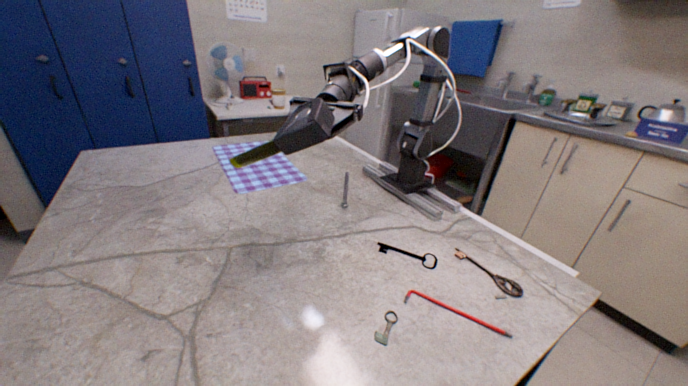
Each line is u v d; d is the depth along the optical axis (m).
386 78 2.233
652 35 1.402
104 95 1.443
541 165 1.450
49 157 1.434
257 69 2.210
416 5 2.579
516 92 1.981
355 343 0.427
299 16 2.205
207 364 0.385
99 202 0.725
